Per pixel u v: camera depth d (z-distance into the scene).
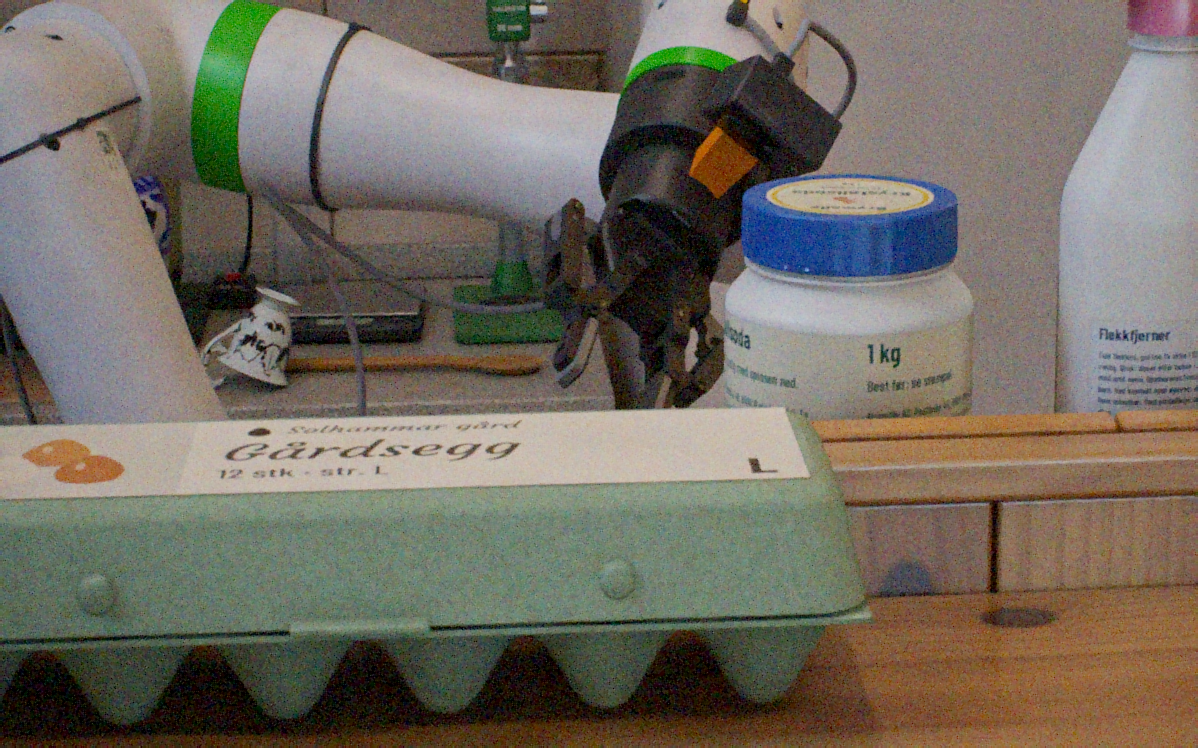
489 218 1.972
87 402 1.837
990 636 0.945
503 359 3.164
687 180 1.714
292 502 0.840
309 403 3.028
